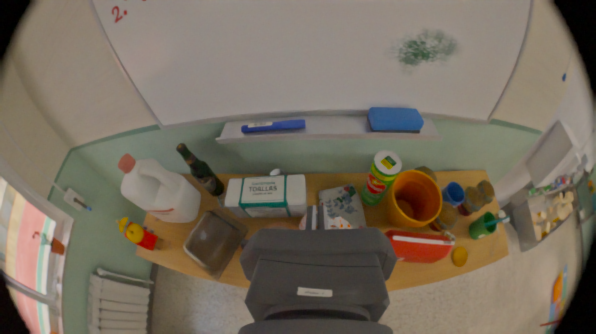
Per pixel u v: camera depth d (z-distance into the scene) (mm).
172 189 460
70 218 589
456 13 154
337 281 94
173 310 1099
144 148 564
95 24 169
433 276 364
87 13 133
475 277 897
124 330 626
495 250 332
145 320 874
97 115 411
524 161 416
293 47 272
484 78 229
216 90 351
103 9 142
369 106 359
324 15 221
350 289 87
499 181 573
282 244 125
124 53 246
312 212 185
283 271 105
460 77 252
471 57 208
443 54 227
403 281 379
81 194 692
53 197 456
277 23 238
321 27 239
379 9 197
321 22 232
